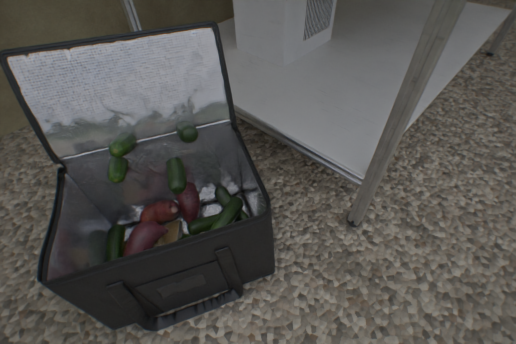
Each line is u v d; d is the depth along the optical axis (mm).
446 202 910
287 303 714
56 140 602
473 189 942
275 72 1067
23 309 725
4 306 731
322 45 1214
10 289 761
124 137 609
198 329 680
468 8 1459
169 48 602
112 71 585
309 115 877
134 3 1339
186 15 1567
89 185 716
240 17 1099
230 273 649
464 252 792
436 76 1011
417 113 866
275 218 889
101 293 544
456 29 1284
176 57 613
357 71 1053
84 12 1211
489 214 874
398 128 560
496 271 753
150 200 827
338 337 660
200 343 660
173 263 554
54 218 566
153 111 639
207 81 650
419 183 967
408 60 1099
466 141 1103
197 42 615
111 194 757
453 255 787
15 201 969
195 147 724
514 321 671
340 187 966
